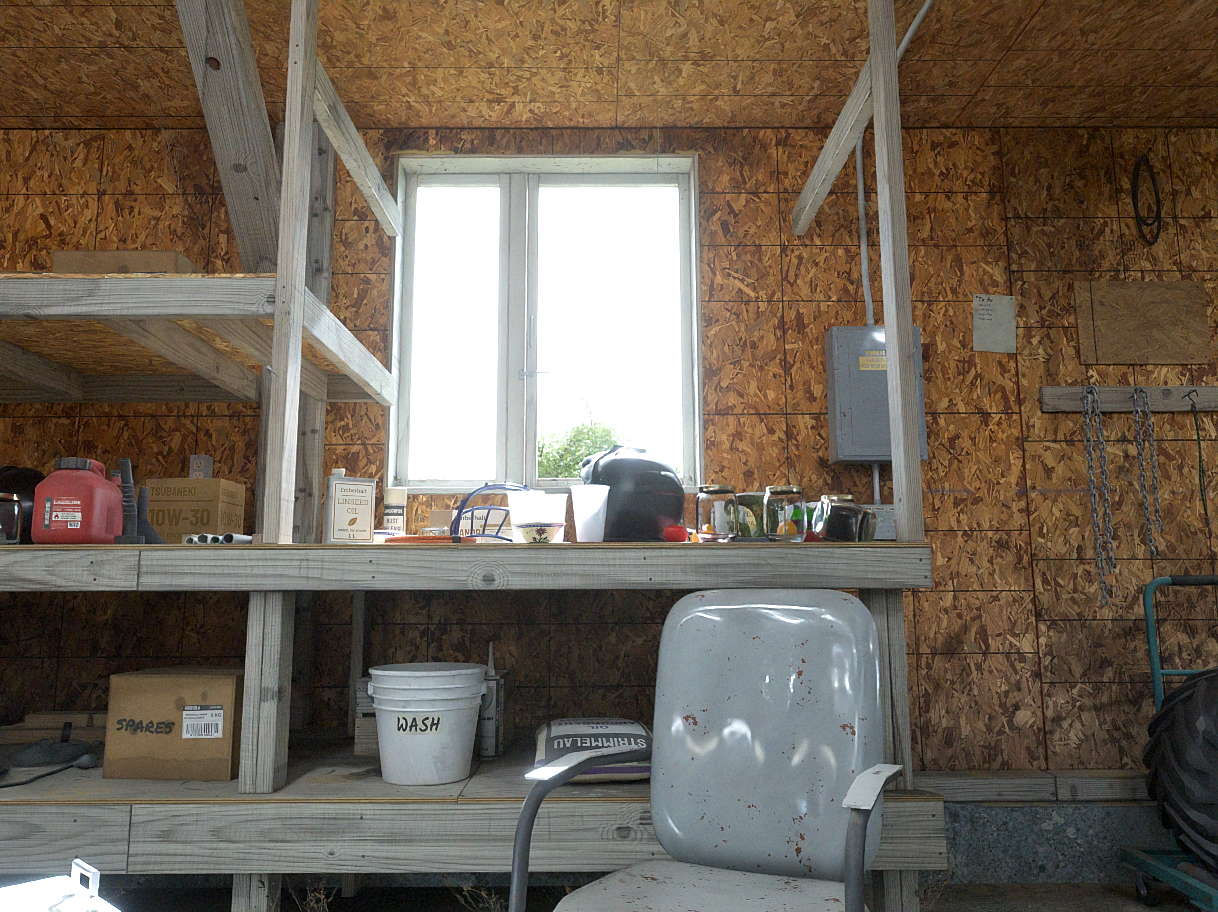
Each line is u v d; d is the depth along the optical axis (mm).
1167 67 2907
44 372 2792
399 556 1986
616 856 1903
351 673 2762
